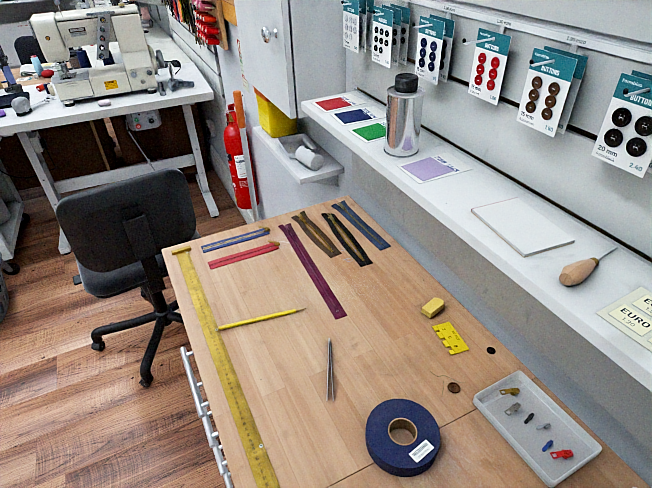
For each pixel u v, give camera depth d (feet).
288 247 3.356
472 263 2.623
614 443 2.128
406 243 3.384
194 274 3.141
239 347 2.615
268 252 3.317
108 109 6.935
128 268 5.164
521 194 2.072
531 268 1.663
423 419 2.125
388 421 2.123
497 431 2.153
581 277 1.535
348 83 3.476
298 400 2.324
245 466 2.061
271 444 2.140
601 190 1.744
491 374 2.410
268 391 2.373
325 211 3.728
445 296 2.890
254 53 3.804
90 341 6.514
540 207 1.981
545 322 2.226
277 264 3.203
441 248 2.871
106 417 5.530
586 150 1.753
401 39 2.528
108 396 5.768
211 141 10.137
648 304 1.490
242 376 2.454
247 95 6.236
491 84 2.022
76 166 9.638
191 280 3.092
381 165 2.357
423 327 2.689
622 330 1.410
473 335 2.627
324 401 2.314
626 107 1.462
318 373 2.453
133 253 4.724
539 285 1.590
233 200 9.415
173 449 5.175
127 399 5.723
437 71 2.248
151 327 6.691
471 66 2.174
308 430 2.191
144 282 5.227
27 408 5.669
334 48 3.302
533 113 1.802
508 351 2.527
